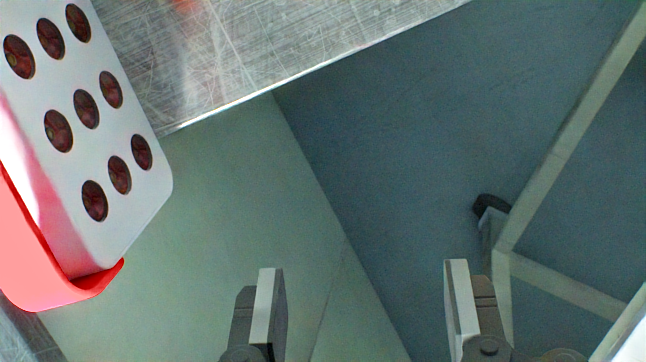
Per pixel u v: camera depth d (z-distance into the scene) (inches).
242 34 20.15
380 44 56.05
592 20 53.30
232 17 20.03
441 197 59.65
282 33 19.98
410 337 64.62
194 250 38.22
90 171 18.37
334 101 58.13
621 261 59.36
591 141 56.34
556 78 55.07
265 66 20.37
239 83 20.65
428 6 19.18
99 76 20.18
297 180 52.90
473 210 57.59
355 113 58.23
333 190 60.80
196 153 41.77
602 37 53.61
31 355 25.12
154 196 20.61
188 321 35.67
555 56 54.53
